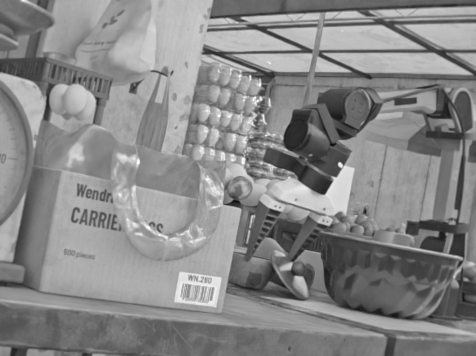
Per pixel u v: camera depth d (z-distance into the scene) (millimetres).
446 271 1398
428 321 1495
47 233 832
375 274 1372
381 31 7895
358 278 1385
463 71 8709
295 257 1540
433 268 1379
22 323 728
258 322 963
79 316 769
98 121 2015
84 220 851
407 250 1358
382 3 5803
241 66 10877
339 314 1285
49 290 831
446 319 1625
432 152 7622
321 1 6210
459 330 1390
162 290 917
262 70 10843
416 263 1363
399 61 8874
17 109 801
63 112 1569
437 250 1629
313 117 1403
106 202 866
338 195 6086
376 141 7474
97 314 782
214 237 956
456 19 7054
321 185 1450
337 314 1278
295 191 1428
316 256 1865
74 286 849
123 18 2549
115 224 874
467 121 1618
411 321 1409
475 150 7497
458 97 1598
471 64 8494
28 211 872
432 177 9057
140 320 817
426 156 9159
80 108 1529
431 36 7611
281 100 10838
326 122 1415
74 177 841
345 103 1429
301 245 1526
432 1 5507
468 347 1233
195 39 3008
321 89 10397
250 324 926
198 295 947
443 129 1665
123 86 2818
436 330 1306
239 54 10283
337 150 1435
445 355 1191
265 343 937
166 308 922
